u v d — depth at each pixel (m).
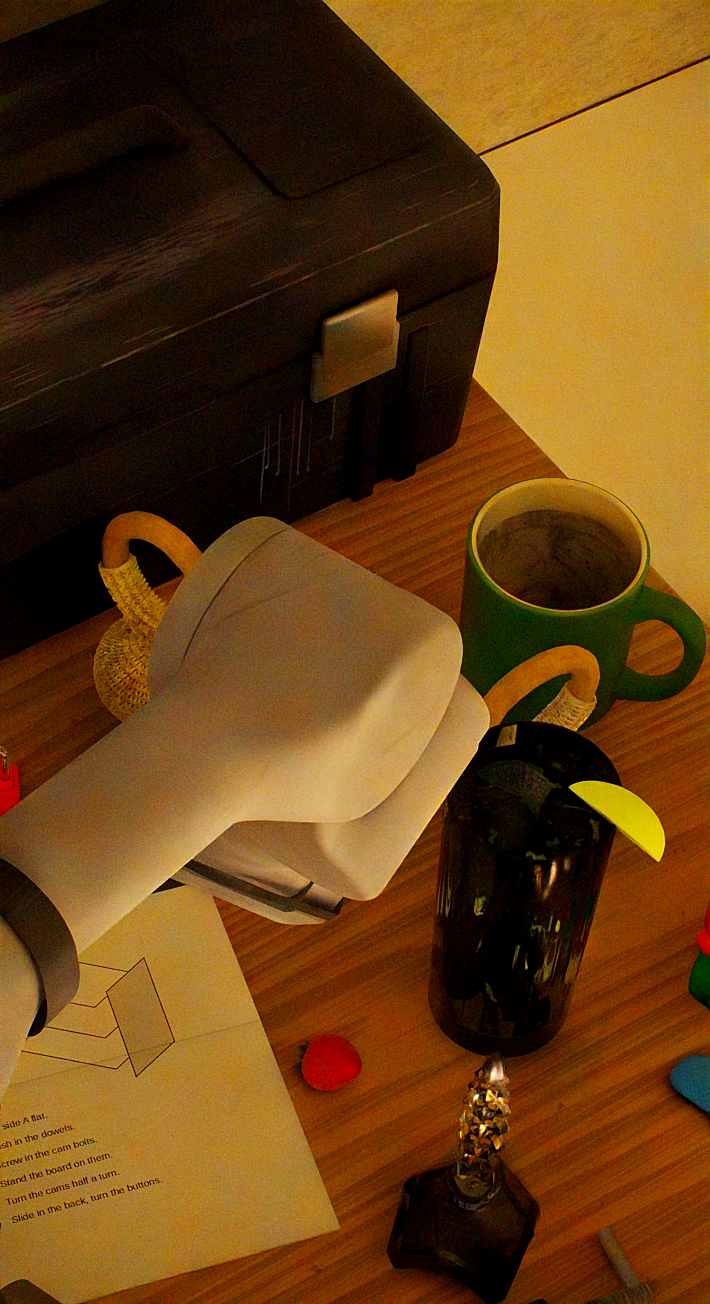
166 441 1.399
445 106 1.802
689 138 1.947
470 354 1.497
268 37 1.465
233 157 1.414
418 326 1.452
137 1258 1.263
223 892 1.123
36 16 1.557
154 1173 1.288
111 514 1.415
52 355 1.330
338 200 1.401
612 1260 1.263
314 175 1.407
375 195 1.404
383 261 1.403
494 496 1.409
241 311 1.368
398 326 1.433
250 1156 1.296
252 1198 1.283
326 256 1.382
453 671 0.891
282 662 0.852
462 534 1.520
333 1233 1.278
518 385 1.978
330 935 1.369
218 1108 1.309
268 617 0.861
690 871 1.403
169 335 1.352
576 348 1.991
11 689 1.443
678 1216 1.293
